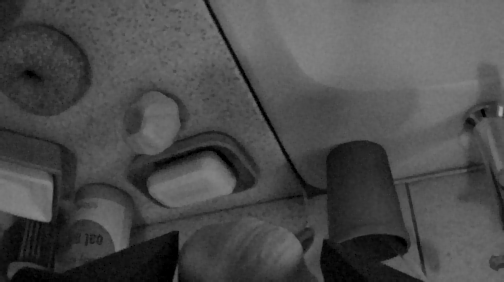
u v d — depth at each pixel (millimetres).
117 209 403
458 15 387
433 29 383
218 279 117
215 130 362
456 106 377
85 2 219
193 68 295
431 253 437
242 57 295
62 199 414
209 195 388
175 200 387
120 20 240
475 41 373
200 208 476
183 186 368
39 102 253
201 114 341
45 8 210
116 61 271
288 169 433
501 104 376
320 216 476
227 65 299
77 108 301
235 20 264
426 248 440
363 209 363
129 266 95
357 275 117
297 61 314
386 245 413
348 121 379
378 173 388
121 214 407
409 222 457
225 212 483
